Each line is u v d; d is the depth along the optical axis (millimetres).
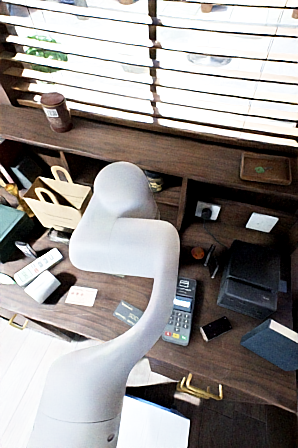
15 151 1016
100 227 298
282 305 803
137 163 730
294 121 686
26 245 827
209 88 703
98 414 233
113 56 715
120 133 812
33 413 1295
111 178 318
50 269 876
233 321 774
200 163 729
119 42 658
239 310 772
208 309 794
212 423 1266
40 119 853
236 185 683
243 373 698
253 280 717
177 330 729
